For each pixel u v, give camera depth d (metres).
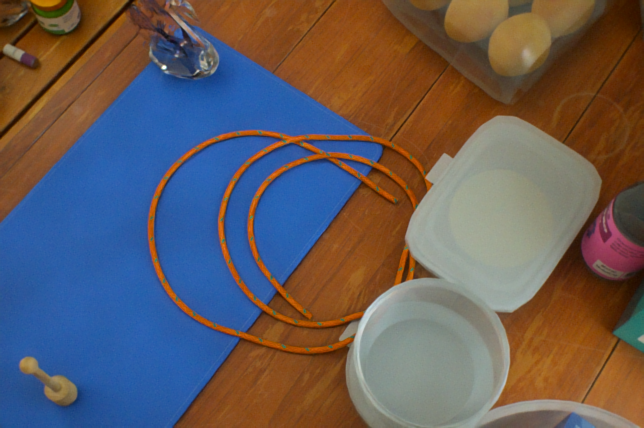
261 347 0.714
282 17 0.837
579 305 0.733
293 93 0.800
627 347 0.720
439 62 0.822
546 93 0.811
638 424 0.696
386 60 0.821
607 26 0.841
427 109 0.802
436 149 0.786
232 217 0.752
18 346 0.706
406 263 0.744
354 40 0.829
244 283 0.730
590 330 0.725
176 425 0.689
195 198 0.758
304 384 0.703
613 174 0.781
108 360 0.703
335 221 0.758
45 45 1.194
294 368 0.708
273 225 0.750
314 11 0.840
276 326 0.721
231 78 0.805
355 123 0.795
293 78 0.812
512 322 0.727
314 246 0.748
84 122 0.790
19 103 1.159
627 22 0.843
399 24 0.837
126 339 0.710
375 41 0.829
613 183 0.777
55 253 0.737
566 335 0.723
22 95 1.164
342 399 0.699
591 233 0.716
